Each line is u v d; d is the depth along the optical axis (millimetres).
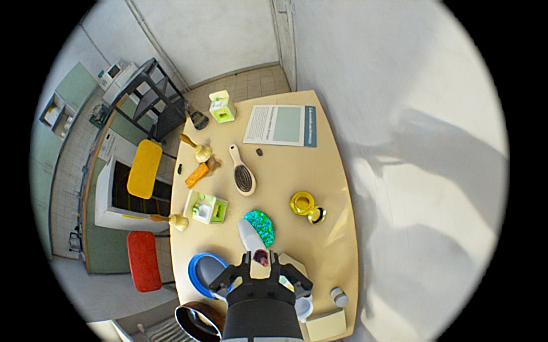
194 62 1647
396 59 123
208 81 2075
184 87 2063
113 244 781
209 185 490
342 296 230
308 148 479
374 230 299
